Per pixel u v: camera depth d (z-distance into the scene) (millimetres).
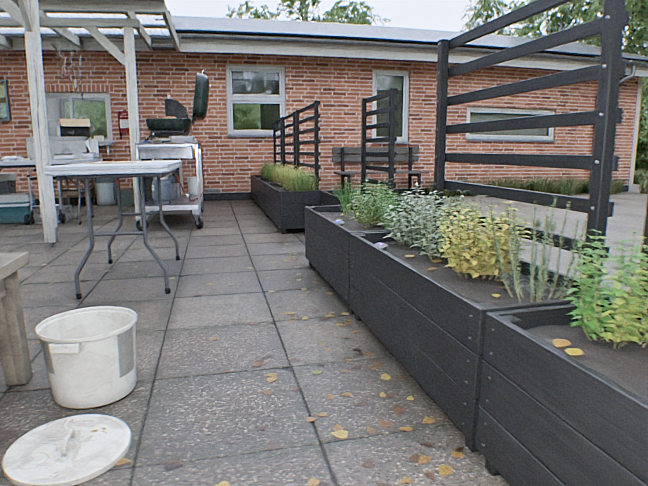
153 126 5362
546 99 8939
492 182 8790
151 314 2359
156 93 7366
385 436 1337
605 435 771
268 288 2810
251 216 5934
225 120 7682
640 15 18658
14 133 7000
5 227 5195
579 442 832
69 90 7066
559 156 1440
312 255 3136
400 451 1267
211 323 2236
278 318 2304
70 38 5969
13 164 5021
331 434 1349
